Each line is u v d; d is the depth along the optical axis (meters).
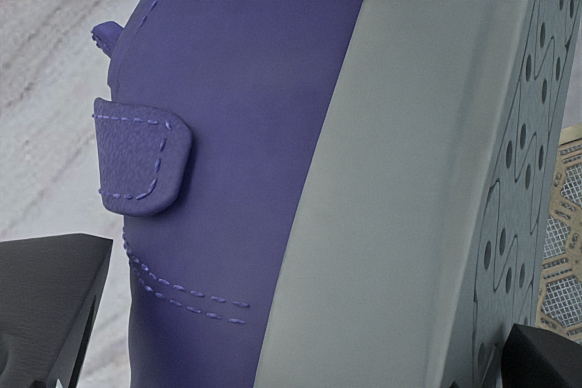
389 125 0.115
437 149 0.114
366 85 0.117
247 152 0.122
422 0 0.121
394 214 0.111
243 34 0.131
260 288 0.114
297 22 0.129
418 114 0.116
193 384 0.116
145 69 0.139
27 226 0.436
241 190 0.120
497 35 0.122
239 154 0.123
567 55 0.147
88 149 0.435
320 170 0.113
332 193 0.112
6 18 0.456
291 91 0.124
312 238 0.111
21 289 0.105
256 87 0.127
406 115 0.116
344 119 0.115
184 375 0.117
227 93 0.128
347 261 0.109
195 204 0.123
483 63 0.120
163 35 0.140
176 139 0.125
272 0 0.132
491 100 0.118
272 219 0.117
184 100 0.132
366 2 0.122
